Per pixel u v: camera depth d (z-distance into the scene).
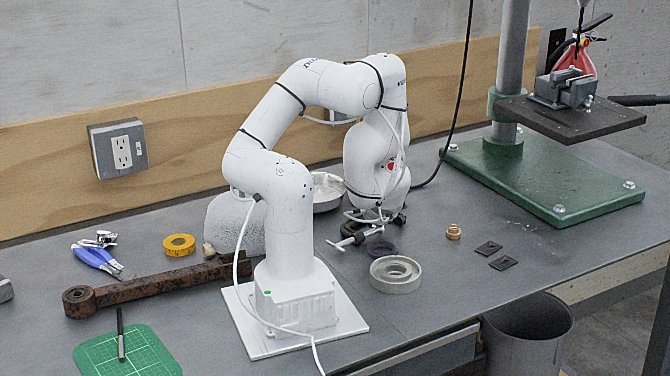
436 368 1.446
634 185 1.670
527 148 1.853
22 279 1.414
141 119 1.583
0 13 1.381
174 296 1.362
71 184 1.563
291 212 1.182
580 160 1.790
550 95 1.635
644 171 1.803
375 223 1.519
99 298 1.315
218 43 1.619
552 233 1.549
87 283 1.400
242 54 1.658
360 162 1.354
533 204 1.607
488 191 1.717
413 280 1.360
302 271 1.242
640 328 2.703
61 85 1.488
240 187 1.226
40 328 1.282
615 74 2.315
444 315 1.306
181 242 1.517
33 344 1.244
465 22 1.937
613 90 2.340
